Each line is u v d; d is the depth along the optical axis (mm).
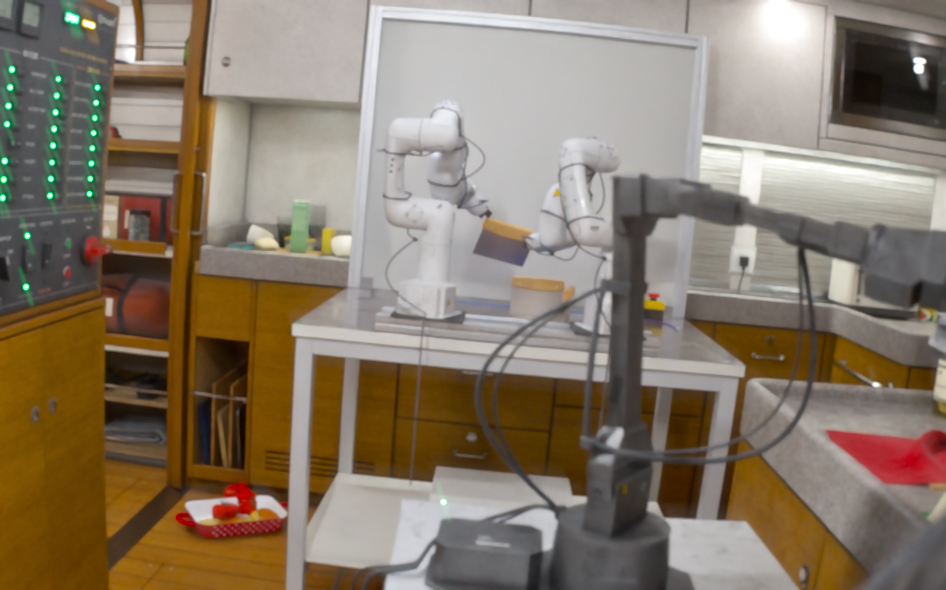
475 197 2357
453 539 921
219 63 3036
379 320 2171
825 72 2933
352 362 2970
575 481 3185
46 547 1843
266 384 3197
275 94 3041
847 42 2916
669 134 2871
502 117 2895
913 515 867
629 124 2874
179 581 2539
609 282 890
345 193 3732
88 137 1942
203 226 3209
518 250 2482
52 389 1853
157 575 2556
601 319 2137
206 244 3220
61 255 1872
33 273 1747
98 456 2127
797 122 2961
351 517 2624
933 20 2882
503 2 2963
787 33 2923
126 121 3875
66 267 1897
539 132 2894
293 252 3328
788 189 3189
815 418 1420
